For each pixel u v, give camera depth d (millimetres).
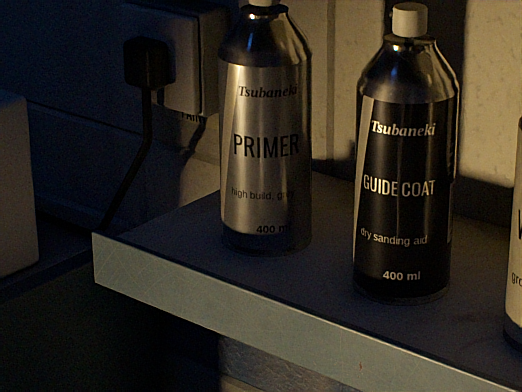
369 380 849
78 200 1344
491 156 1007
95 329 1242
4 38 1342
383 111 851
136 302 1278
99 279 996
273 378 1240
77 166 1329
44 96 1329
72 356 1227
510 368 822
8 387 1173
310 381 1209
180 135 1220
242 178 952
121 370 1286
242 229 967
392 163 862
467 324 875
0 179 1147
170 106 1149
